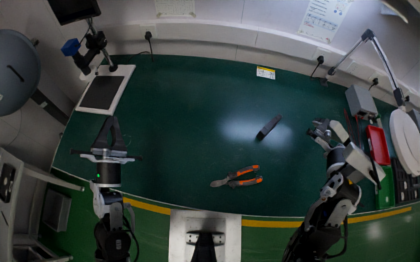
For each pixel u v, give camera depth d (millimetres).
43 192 1195
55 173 1304
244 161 642
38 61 647
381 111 769
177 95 770
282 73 845
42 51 870
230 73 832
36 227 1013
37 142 1139
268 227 1174
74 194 1235
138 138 678
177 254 711
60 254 960
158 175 616
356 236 1057
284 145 670
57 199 1182
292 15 585
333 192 212
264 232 1158
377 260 884
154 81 809
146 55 898
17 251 667
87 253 1015
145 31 730
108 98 738
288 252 304
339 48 649
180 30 724
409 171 233
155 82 806
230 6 614
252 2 577
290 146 668
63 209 1077
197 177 615
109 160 315
